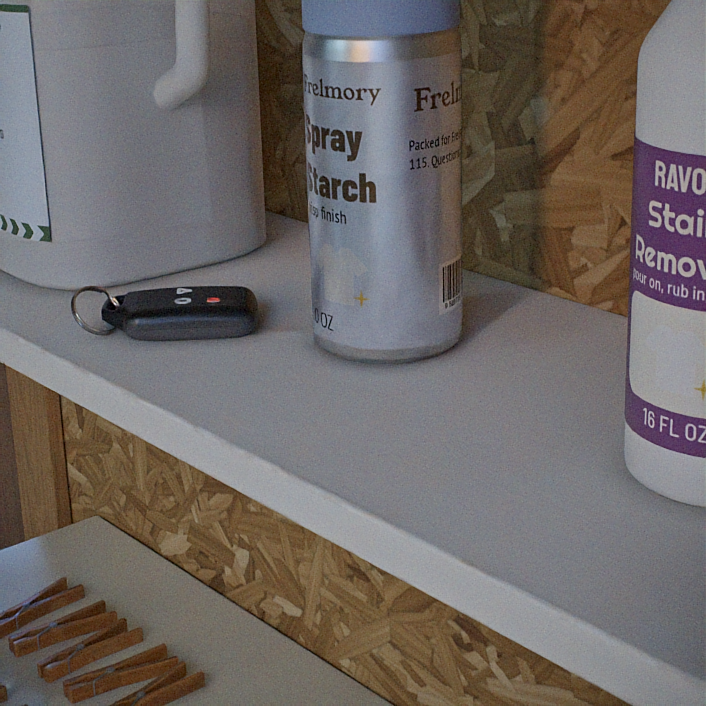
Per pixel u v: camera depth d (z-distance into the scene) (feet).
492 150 2.339
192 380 2.002
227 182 2.473
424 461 1.726
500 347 2.079
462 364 2.021
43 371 2.156
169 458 3.397
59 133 2.300
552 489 1.643
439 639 2.746
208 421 1.864
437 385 1.951
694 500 1.576
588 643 1.372
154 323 2.134
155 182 2.388
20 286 2.437
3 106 2.332
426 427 1.820
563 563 1.482
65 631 3.160
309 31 1.938
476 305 2.258
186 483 3.361
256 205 2.543
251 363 2.055
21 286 2.437
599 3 2.101
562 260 2.275
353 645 2.977
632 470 1.644
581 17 2.133
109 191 2.349
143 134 2.354
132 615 3.256
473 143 2.369
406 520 1.585
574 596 1.420
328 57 1.914
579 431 1.792
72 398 2.101
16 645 3.098
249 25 2.450
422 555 1.541
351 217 1.965
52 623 3.166
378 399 1.913
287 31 2.682
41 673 3.023
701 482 1.565
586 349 2.059
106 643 3.091
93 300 2.352
